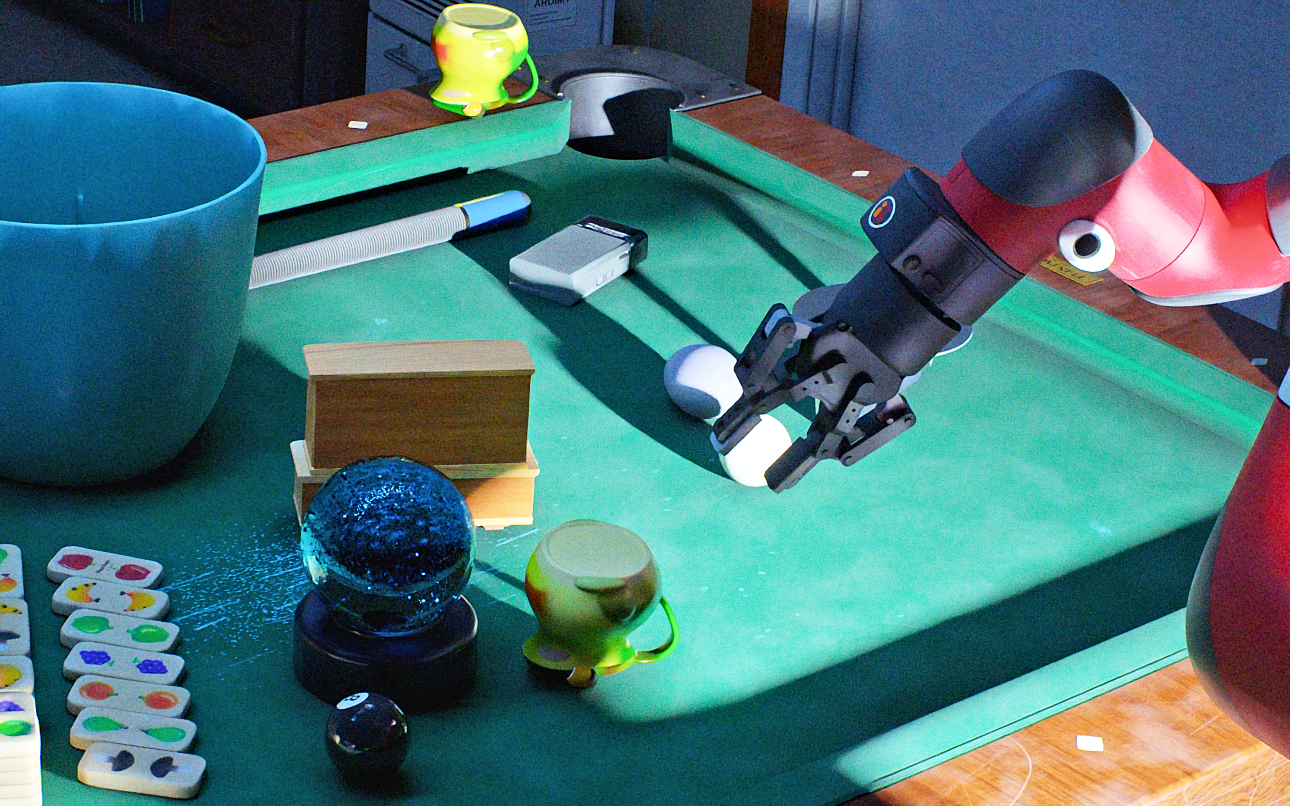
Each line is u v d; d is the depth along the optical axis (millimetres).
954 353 2704
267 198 2820
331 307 2695
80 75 5426
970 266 2014
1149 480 2505
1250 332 2686
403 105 3039
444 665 2094
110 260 2219
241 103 5292
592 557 2117
